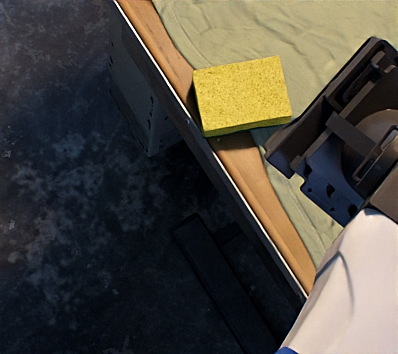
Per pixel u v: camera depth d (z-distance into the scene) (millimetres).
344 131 533
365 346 352
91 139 1798
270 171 817
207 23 860
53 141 1790
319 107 564
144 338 1683
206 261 1572
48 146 1786
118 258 1727
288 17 868
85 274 1712
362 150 516
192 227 1589
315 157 548
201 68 844
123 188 1772
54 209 1747
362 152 515
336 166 552
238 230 1603
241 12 866
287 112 806
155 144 1686
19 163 1770
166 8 859
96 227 1742
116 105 1763
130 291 1709
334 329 355
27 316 1678
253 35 859
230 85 813
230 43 855
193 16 861
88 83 1836
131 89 1593
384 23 876
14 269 1704
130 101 1644
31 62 1840
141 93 1545
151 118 1569
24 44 1851
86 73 1842
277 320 1715
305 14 871
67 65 1844
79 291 1701
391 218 372
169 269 1729
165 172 1790
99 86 1836
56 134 1795
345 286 362
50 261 1714
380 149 426
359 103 542
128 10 858
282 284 1093
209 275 1564
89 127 1806
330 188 562
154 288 1715
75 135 1798
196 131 830
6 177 1759
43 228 1733
